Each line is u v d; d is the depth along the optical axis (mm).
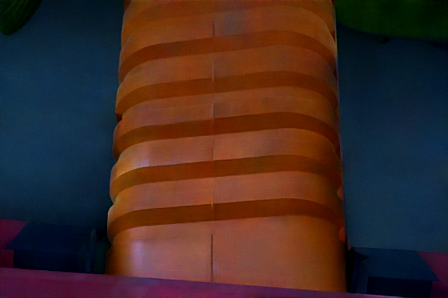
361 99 283
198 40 132
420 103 281
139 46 134
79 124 298
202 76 129
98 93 292
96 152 302
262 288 74
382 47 274
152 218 123
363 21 205
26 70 291
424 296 109
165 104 130
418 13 196
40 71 290
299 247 116
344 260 120
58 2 279
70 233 117
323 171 123
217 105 126
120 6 277
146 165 125
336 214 121
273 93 127
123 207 124
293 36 130
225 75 128
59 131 300
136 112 129
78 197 312
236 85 128
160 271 118
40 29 284
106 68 287
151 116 128
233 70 128
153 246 120
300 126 124
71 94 293
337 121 130
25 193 313
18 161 307
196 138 127
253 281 115
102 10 278
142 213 123
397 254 119
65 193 311
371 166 294
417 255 120
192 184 124
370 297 74
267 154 121
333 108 133
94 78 289
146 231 123
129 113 133
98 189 309
